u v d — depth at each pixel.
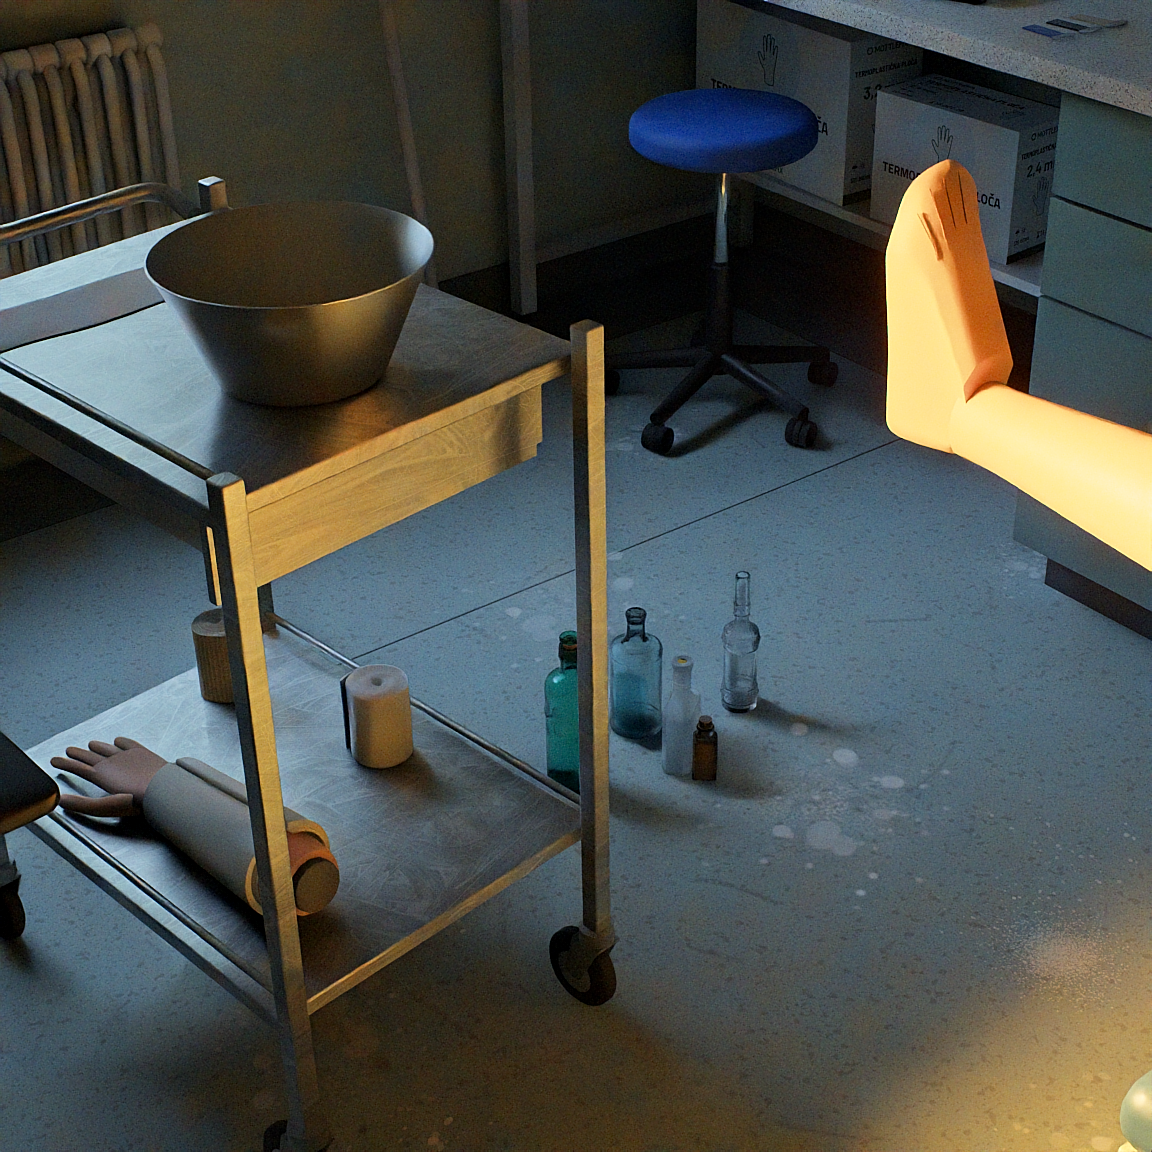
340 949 1.981
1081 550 2.895
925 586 3.083
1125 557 2.828
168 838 2.086
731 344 3.585
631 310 4.042
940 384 1.602
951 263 1.559
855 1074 2.186
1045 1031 2.238
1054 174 2.700
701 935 2.390
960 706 2.799
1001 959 2.343
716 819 2.586
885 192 3.539
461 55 3.734
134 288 2.007
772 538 3.222
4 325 1.932
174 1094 2.177
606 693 2.050
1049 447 1.516
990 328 1.579
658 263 4.253
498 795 2.197
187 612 3.055
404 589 3.103
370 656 2.938
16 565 3.189
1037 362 2.843
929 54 3.733
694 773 2.652
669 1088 2.173
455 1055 2.223
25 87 3.105
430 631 2.995
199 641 2.324
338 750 2.276
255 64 3.474
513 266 3.940
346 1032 2.257
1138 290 2.648
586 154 4.021
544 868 2.505
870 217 3.591
